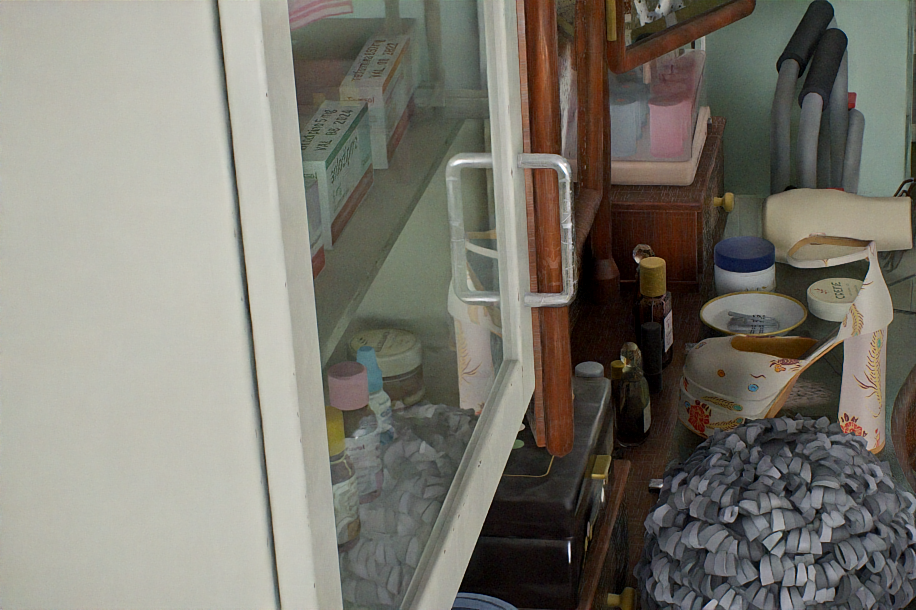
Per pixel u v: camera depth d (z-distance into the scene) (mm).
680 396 2234
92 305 909
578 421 1824
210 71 858
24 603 975
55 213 896
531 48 1562
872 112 3385
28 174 891
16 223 901
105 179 885
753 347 2253
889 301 2130
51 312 914
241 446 922
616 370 2286
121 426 930
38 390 930
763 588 1702
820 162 3363
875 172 3422
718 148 2672
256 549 941
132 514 946
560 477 1741
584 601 1773
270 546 943
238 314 898
